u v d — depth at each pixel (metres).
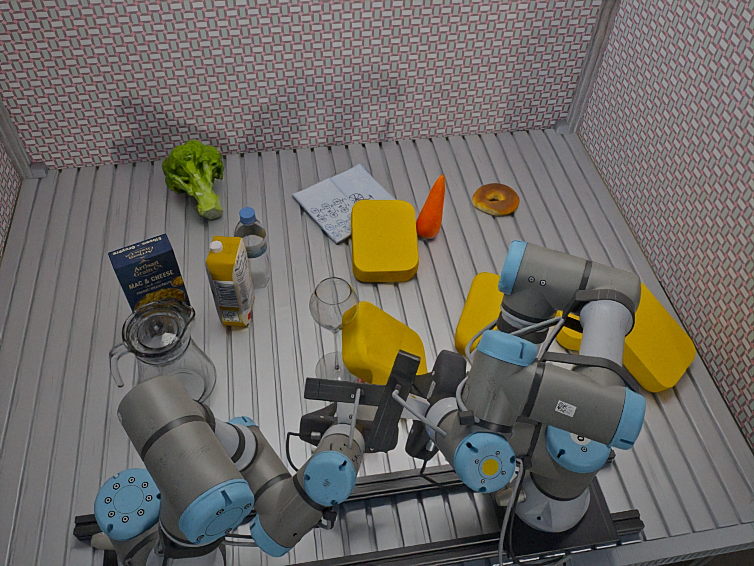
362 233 1.392
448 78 1.560
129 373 1.228
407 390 0.807
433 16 1.431
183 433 0.662
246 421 0.905
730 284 1.180
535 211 1.532
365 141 1.666
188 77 1.449
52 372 1.225
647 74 1.370
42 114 1.459
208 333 1.305
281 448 1.156
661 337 1.227
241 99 1.514
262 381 1.226
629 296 0.821
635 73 1.415
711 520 1.084
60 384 1.209
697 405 1.220
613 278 0.831
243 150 1.626
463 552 1.011
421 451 0.862
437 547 1.015
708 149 1.200
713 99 1.171
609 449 0.898
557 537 1.024
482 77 1.573
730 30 1.106
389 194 1.537
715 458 1.153
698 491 1.127
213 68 1.442
